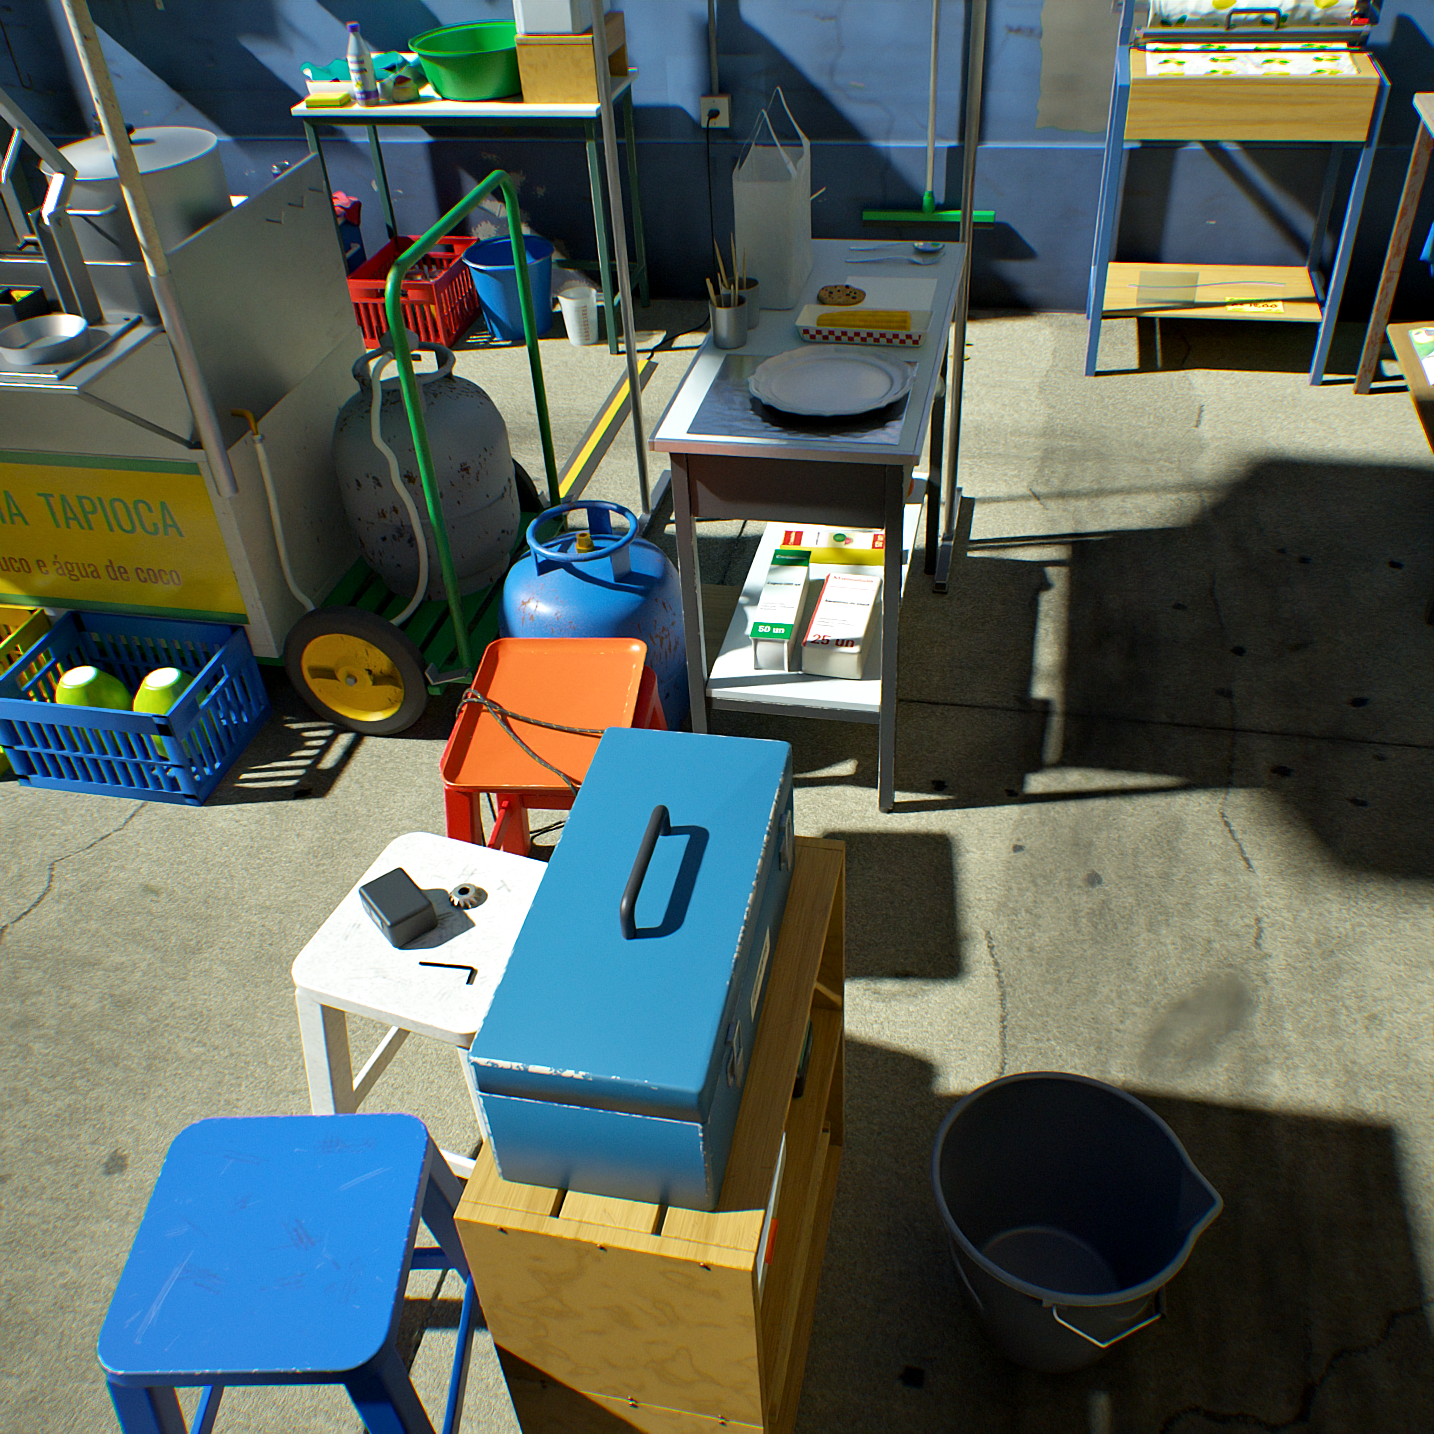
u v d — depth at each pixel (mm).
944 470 3524
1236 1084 2017
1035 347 4087
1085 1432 1643
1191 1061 2053
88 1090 2121
